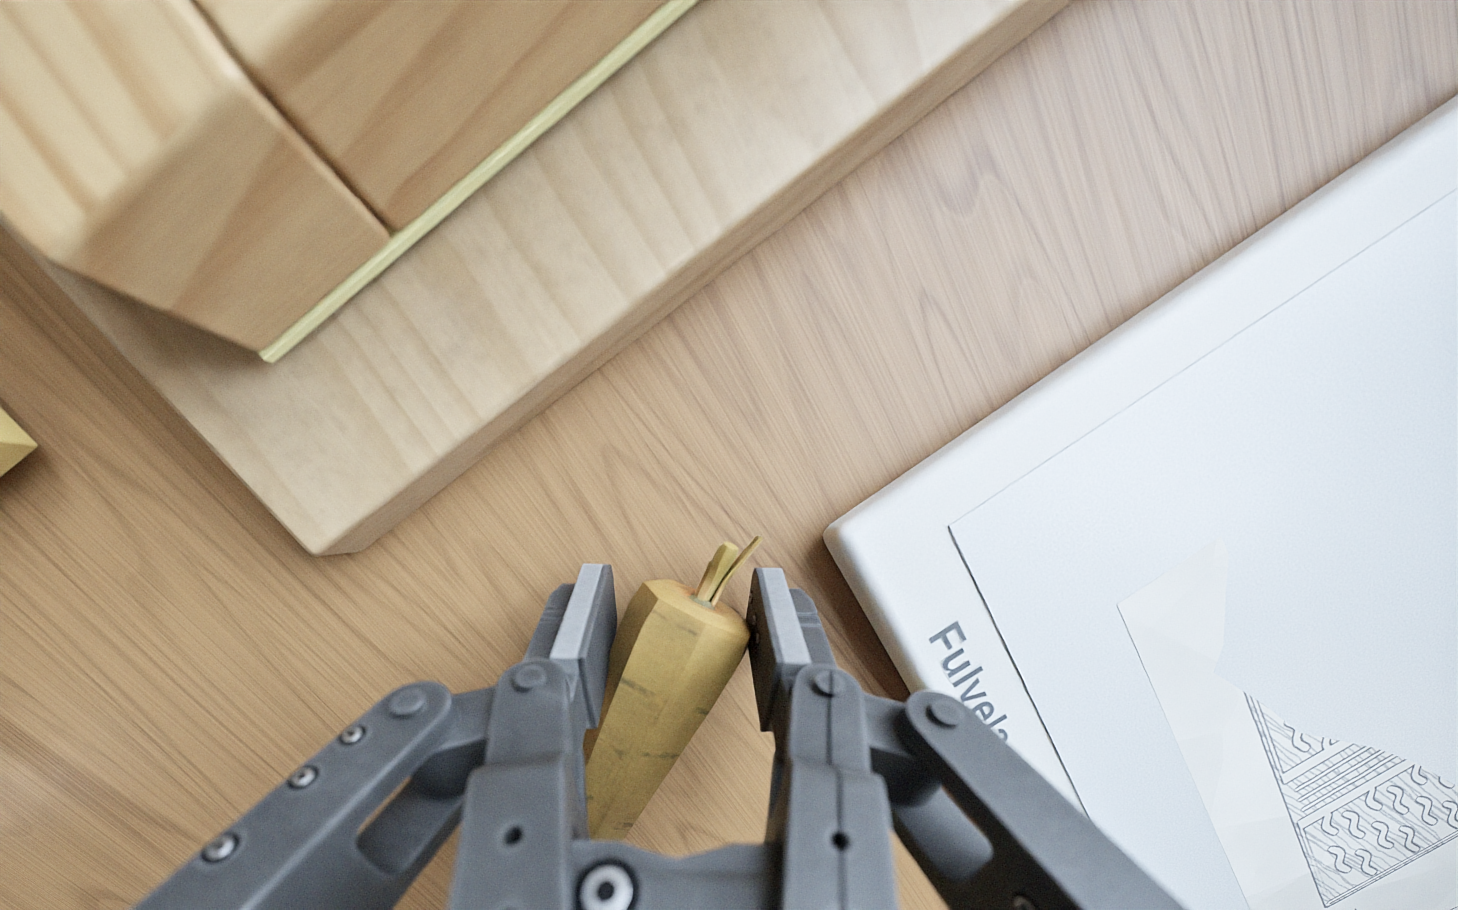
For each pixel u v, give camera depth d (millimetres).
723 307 107
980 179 103
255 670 123
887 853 50
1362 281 99
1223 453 107
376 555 117
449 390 92
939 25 81
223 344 87
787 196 90
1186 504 110
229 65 50
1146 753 130
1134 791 133
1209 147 104
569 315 90
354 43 54
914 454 119
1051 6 90
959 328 111
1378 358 104
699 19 79
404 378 91
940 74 86
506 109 72
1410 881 151
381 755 64
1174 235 109
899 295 108
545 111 77
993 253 107
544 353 91
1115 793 133
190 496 110
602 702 102
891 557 109
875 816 54
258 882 51
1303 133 105
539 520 117
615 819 116
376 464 95
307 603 119
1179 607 117
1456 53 102
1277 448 108
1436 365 105
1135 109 101
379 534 112
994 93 99
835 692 74
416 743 66
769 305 107
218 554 114
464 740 72
